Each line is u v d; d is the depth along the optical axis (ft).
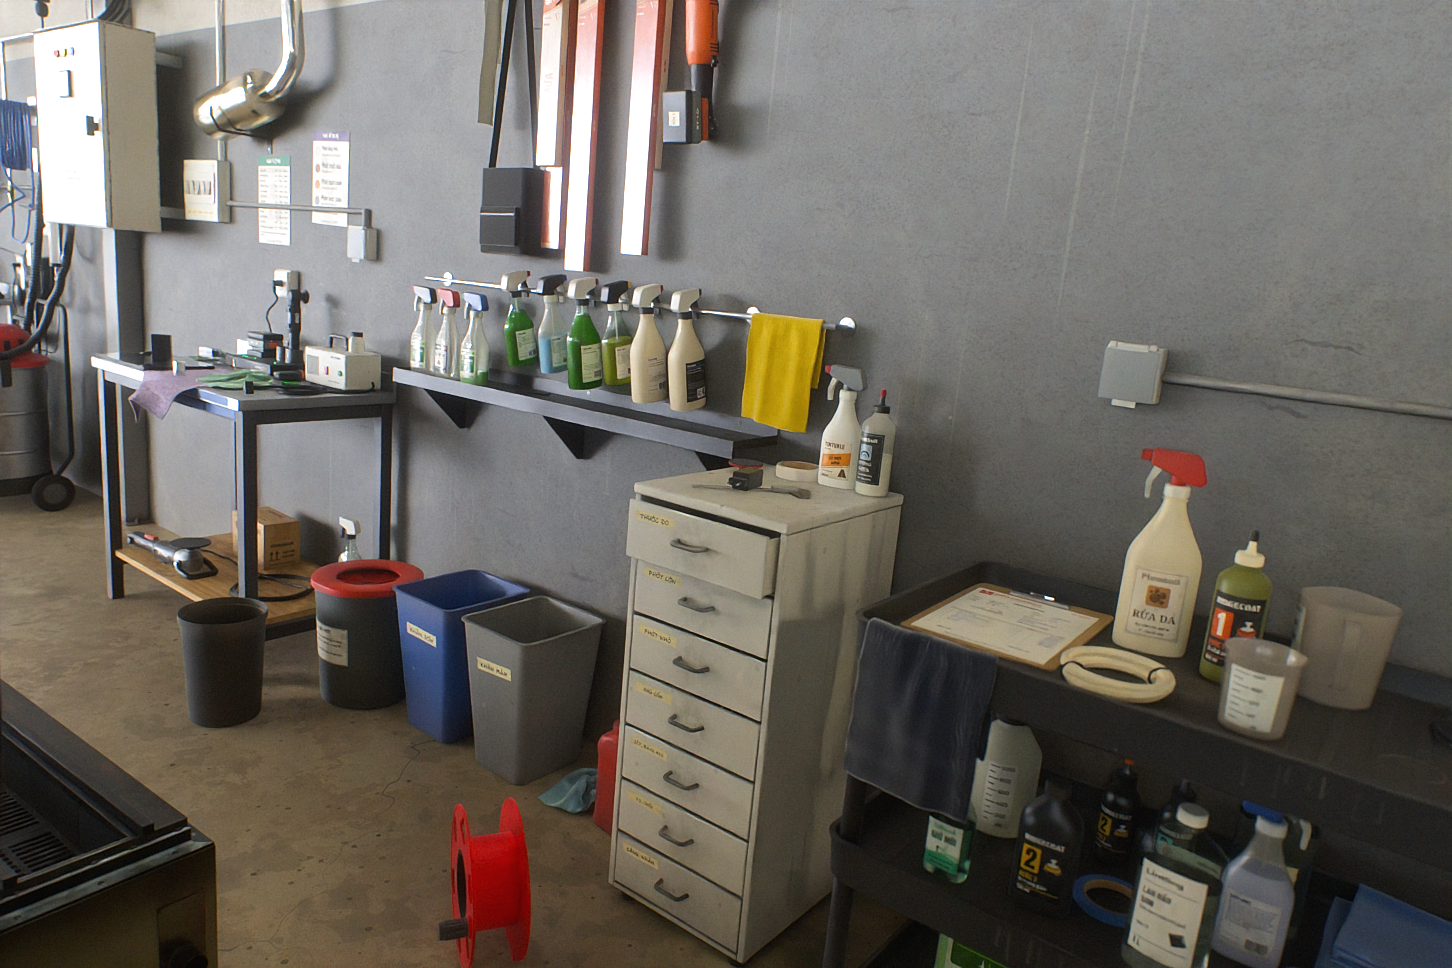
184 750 8.207
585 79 7.890
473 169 9.116
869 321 6.750
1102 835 4.881
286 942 6.087
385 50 9.733
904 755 4.316
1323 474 5.191
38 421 14.280
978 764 5.046
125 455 13.974
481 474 9.542
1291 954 4.307
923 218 6.422
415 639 8.650
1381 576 5.082
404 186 9.787
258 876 6.687
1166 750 3.679
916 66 6.336
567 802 7.822
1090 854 4.944
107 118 12.803
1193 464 4.561
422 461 10.112
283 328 11.509
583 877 6.999
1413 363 4.899
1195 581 4.605
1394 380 4.955
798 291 7.077
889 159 6.524
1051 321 5.983
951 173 6.270
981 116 6.109
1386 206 4.896
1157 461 4.621
